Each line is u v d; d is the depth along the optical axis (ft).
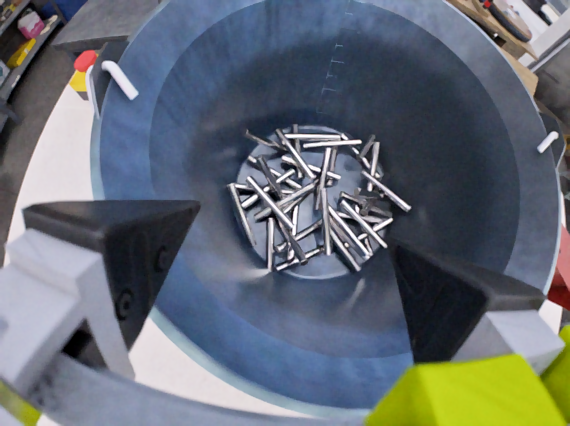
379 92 0.912
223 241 0.730
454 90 0.682
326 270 1.065
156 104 0.456
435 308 0.195
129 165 0.371
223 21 0.529
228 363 0.282
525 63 4.786
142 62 0.393
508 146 0.562
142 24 0.363
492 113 0.592
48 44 4.108
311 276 1.054
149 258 0.189
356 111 1.052
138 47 0.371
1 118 3.014
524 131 0.505
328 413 0.270
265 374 0.297
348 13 0.643
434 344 0.177
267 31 0.654
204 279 0.418
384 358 0.398
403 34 0.657
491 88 0.563
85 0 4.258
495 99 0.566
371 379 0.342
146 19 0.367
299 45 0.755
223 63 0.643
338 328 0.544
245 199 1.014
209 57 0.581
